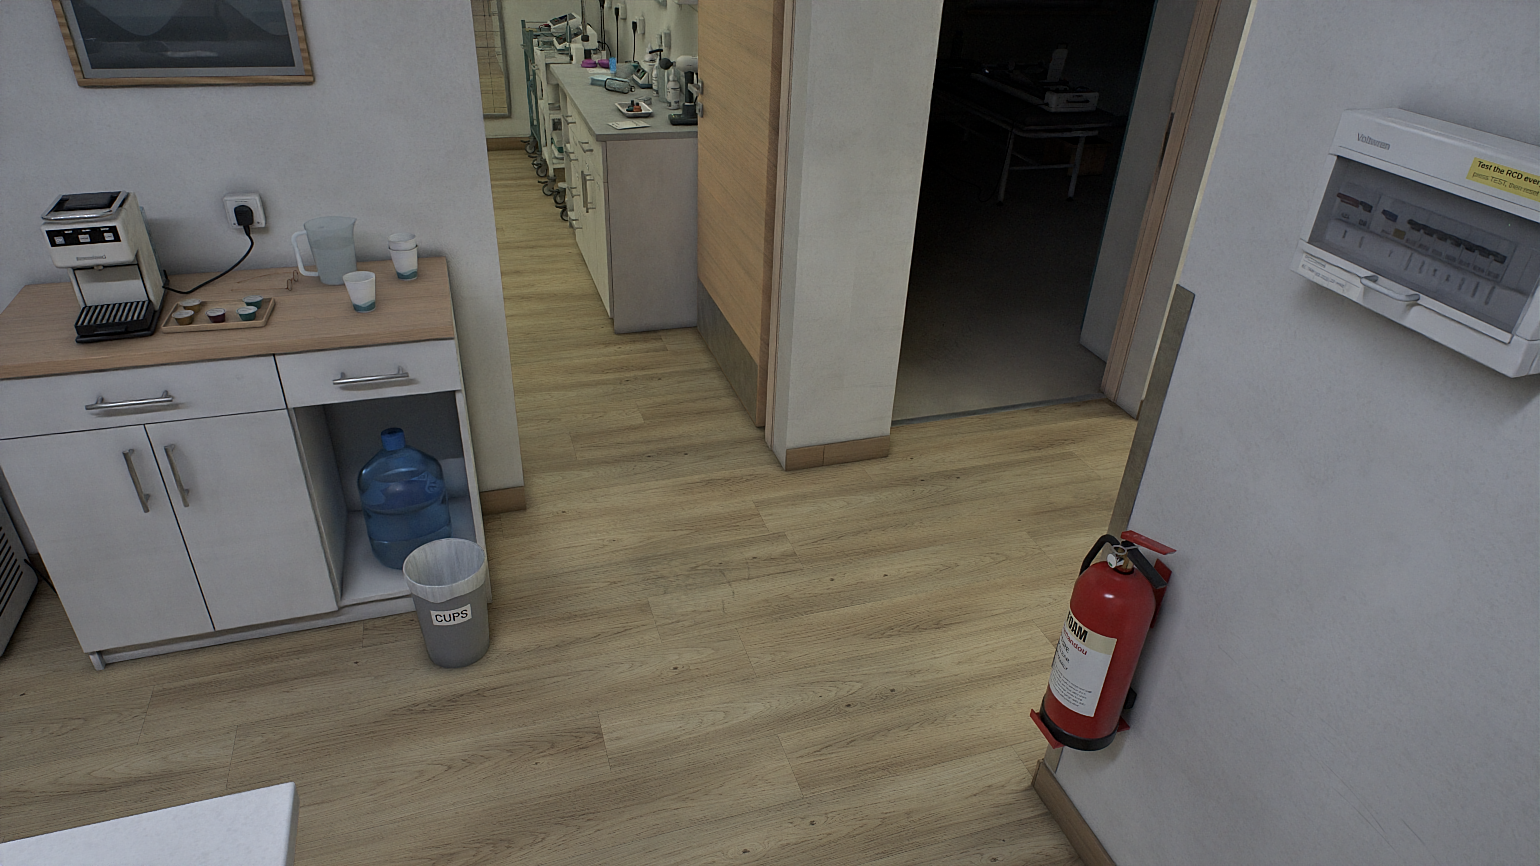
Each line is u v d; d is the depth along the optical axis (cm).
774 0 291.5
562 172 650.4
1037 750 241.1
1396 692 133.8
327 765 227.3
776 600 285.3
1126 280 414.6
